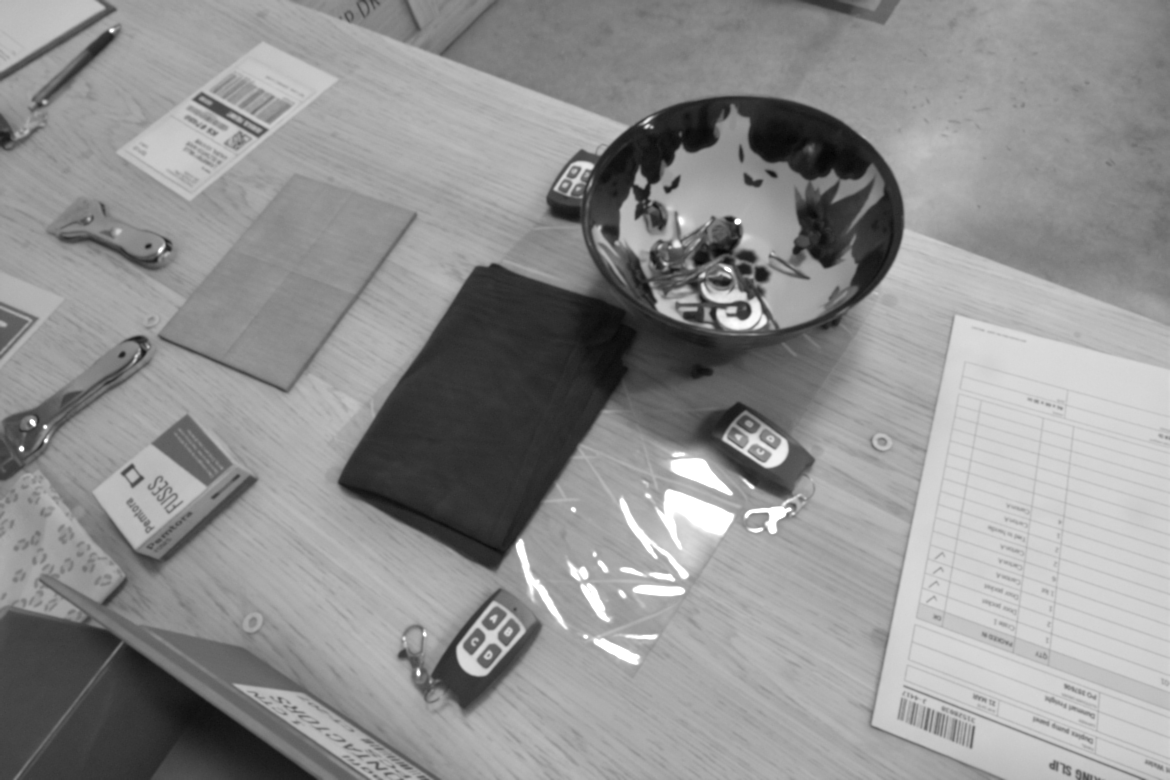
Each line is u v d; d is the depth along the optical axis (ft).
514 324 1.584
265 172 1.939
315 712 1.137
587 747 1.197
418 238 1.778
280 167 1.944
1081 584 1.255
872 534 1.329
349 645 1.311
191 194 1.920
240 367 1.614
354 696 1.267
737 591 1.300
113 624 0.837
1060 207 5.305
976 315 1.537
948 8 6.498
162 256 1.816
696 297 1.554
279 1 2.325
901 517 1.340
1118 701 1.163
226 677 1.042
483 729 1.224
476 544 1.356
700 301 1.548
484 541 1.341
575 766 1.185
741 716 1.200
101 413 1.604
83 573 1.382
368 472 1.414
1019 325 1.517
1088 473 1.349
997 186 5.451
